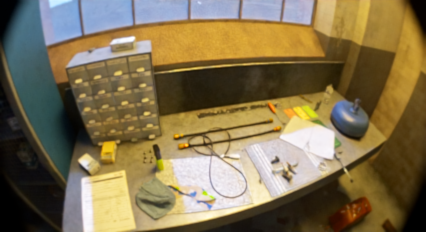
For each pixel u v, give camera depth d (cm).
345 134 102.0
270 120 107.5
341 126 100.6
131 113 84.4
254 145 94.2
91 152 84.1
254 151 91.1
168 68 96.9
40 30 58.4
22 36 44.4
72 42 85.7
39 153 58.4
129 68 72.5
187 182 76.3
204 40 102.9
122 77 73.6
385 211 132.0
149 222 61.0
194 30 103.1
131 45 73.0
